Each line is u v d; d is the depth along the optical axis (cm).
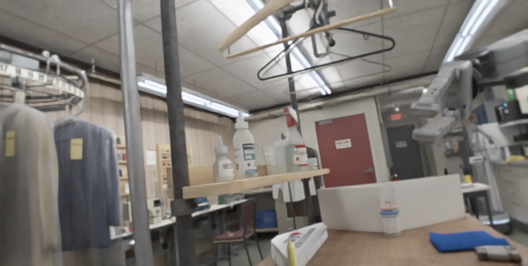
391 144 821.9
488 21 282.6
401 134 814.5
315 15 91.4
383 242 83.5
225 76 386.0
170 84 49.4
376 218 97.7
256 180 51.2
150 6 218.4
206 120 520.2
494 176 401.9
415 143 798.5
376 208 97.7
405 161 803.8
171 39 50.8
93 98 316.3
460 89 49.2
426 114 42.4
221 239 356.3
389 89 478.4
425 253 67.4
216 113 547.9
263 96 504.6
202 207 415.1
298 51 322.9
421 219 94.8
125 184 330.7
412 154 798.7
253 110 571.4
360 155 524.4
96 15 218.3
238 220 508.1
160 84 315.8
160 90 318.9
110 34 249.1
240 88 444.6
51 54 246.8
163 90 323.2
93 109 314.1
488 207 274.4
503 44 56.2
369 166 516.8
